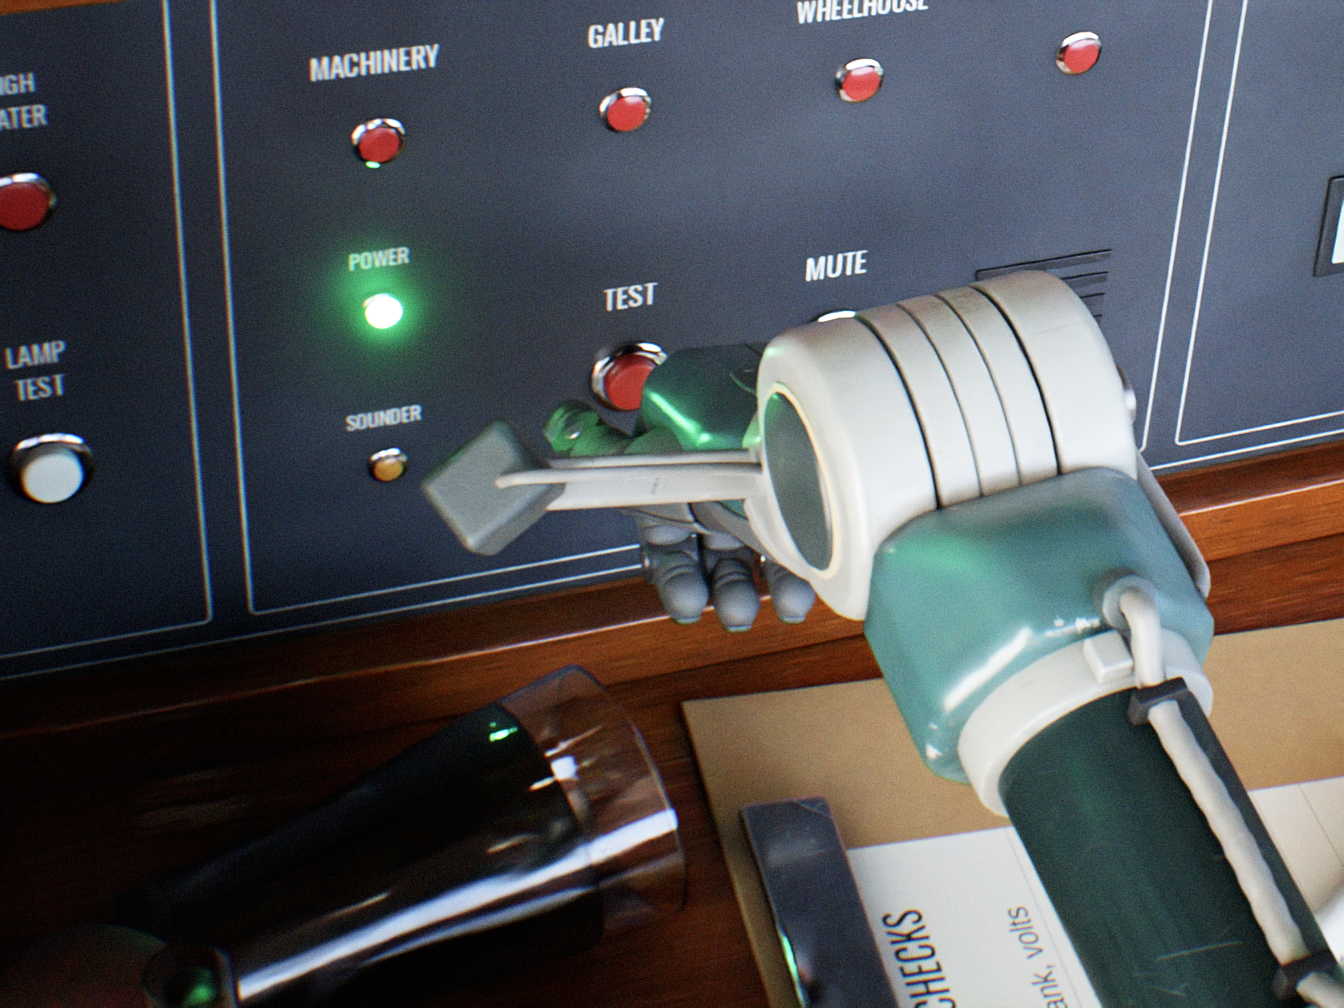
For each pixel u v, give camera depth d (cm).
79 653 85.6
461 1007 80.7
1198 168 95.5
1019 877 87.7
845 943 82.8
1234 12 92.8
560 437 81.5
